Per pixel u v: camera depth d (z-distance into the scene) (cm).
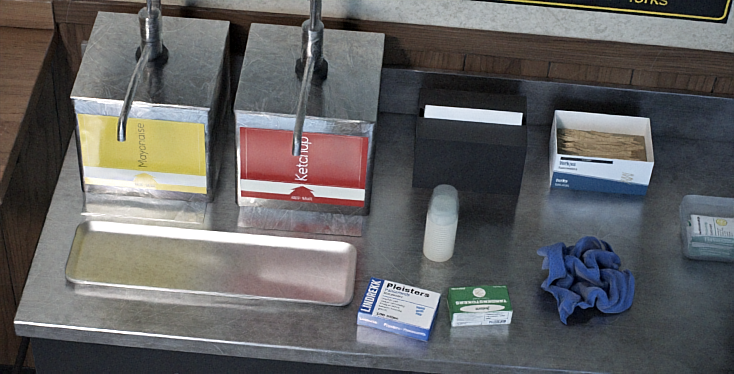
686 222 236.0
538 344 216.1
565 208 237.0
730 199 240.4
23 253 285.6
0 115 227.2
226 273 223.0
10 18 241.7
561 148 241.1
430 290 222.8
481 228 232.8
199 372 224.0
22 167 268.9
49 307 216.5
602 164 235.9
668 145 249.2
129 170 229.4
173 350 216.0
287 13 239.7
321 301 218.5
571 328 218.6
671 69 240.5
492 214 235.2
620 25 236.4
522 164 233.5
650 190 241.0
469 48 240.6
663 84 244.4
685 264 229.2
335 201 231.0
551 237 232.1
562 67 243.5
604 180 238.3
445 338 216.1
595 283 222.6
